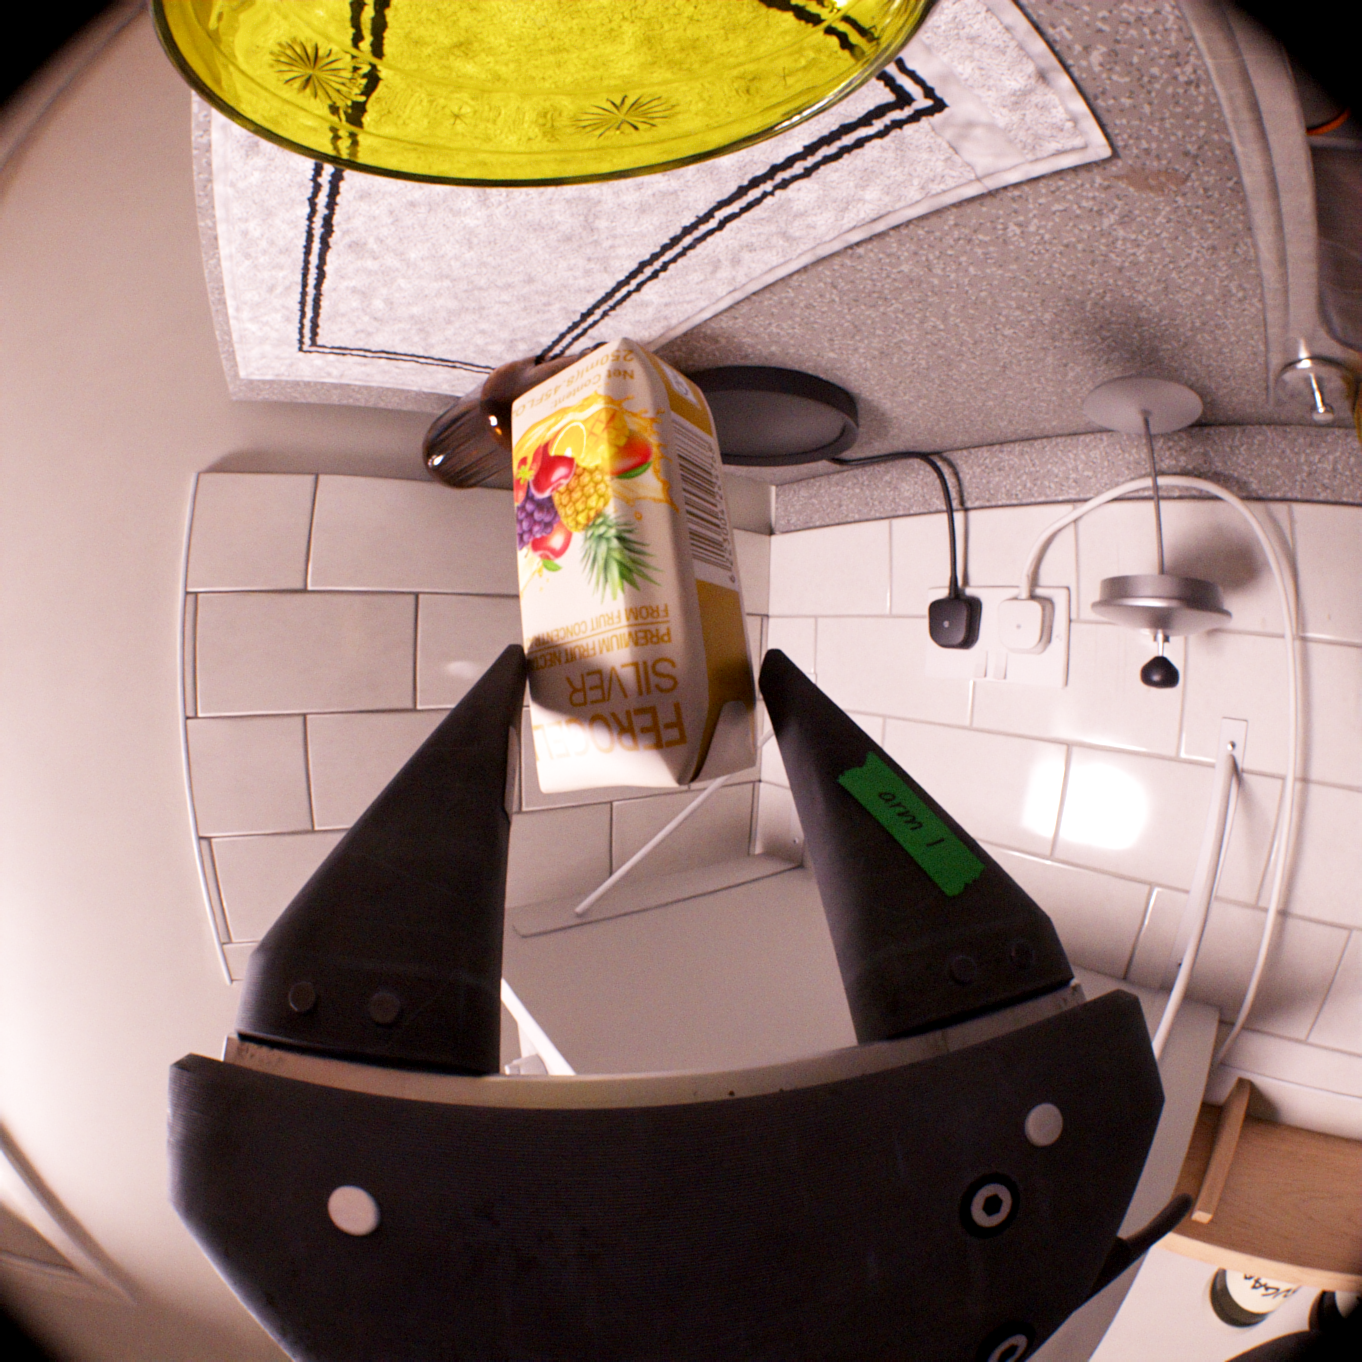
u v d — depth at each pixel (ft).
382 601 1.459
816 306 0.889
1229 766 0.897
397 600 1.485
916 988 0.223
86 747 0.970
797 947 1.534
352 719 1.444
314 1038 0.172
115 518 0.957
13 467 0.680
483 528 1.606
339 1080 0.173
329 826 1.423
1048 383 0.981
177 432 1.026
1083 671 1.287
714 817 2.251
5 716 0.776
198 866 1.181
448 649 1.591
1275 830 0.807
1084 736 1.290
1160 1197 0.424
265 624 1.266
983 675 1.512
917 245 0.642
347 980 0.194
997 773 1.522
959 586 1.604
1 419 0.599
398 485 1.435
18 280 0.444
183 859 1.172
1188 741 1.032
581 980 1.331
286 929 0.206
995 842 1.523
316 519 1.311
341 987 0.192
